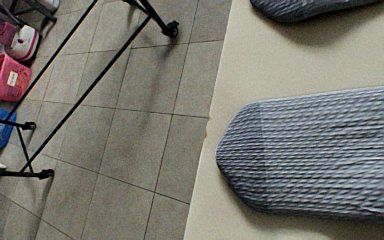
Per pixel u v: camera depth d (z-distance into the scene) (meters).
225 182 0.145
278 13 0.147
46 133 1.593
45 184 1.465
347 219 0.107
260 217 0.130
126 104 1.263
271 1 0.151
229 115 0.153
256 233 0.129
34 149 1.623
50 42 1.869
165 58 1.196
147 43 1.290
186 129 1.033
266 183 0.127
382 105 0.110
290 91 0.137
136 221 1.055
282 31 0.148
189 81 1.085
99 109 1.368
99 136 1.313
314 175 0.117
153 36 1.279
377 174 0.103
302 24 0.143
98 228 1.159
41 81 1.796
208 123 0.160
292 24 0.146
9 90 1.939
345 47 0.128
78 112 1.465
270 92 0.143
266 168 0.128
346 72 0.125
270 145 0.130
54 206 1.371
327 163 0.115
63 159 1.431
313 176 0.118
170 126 1.081
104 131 1.302
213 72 1.031
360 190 0.104
